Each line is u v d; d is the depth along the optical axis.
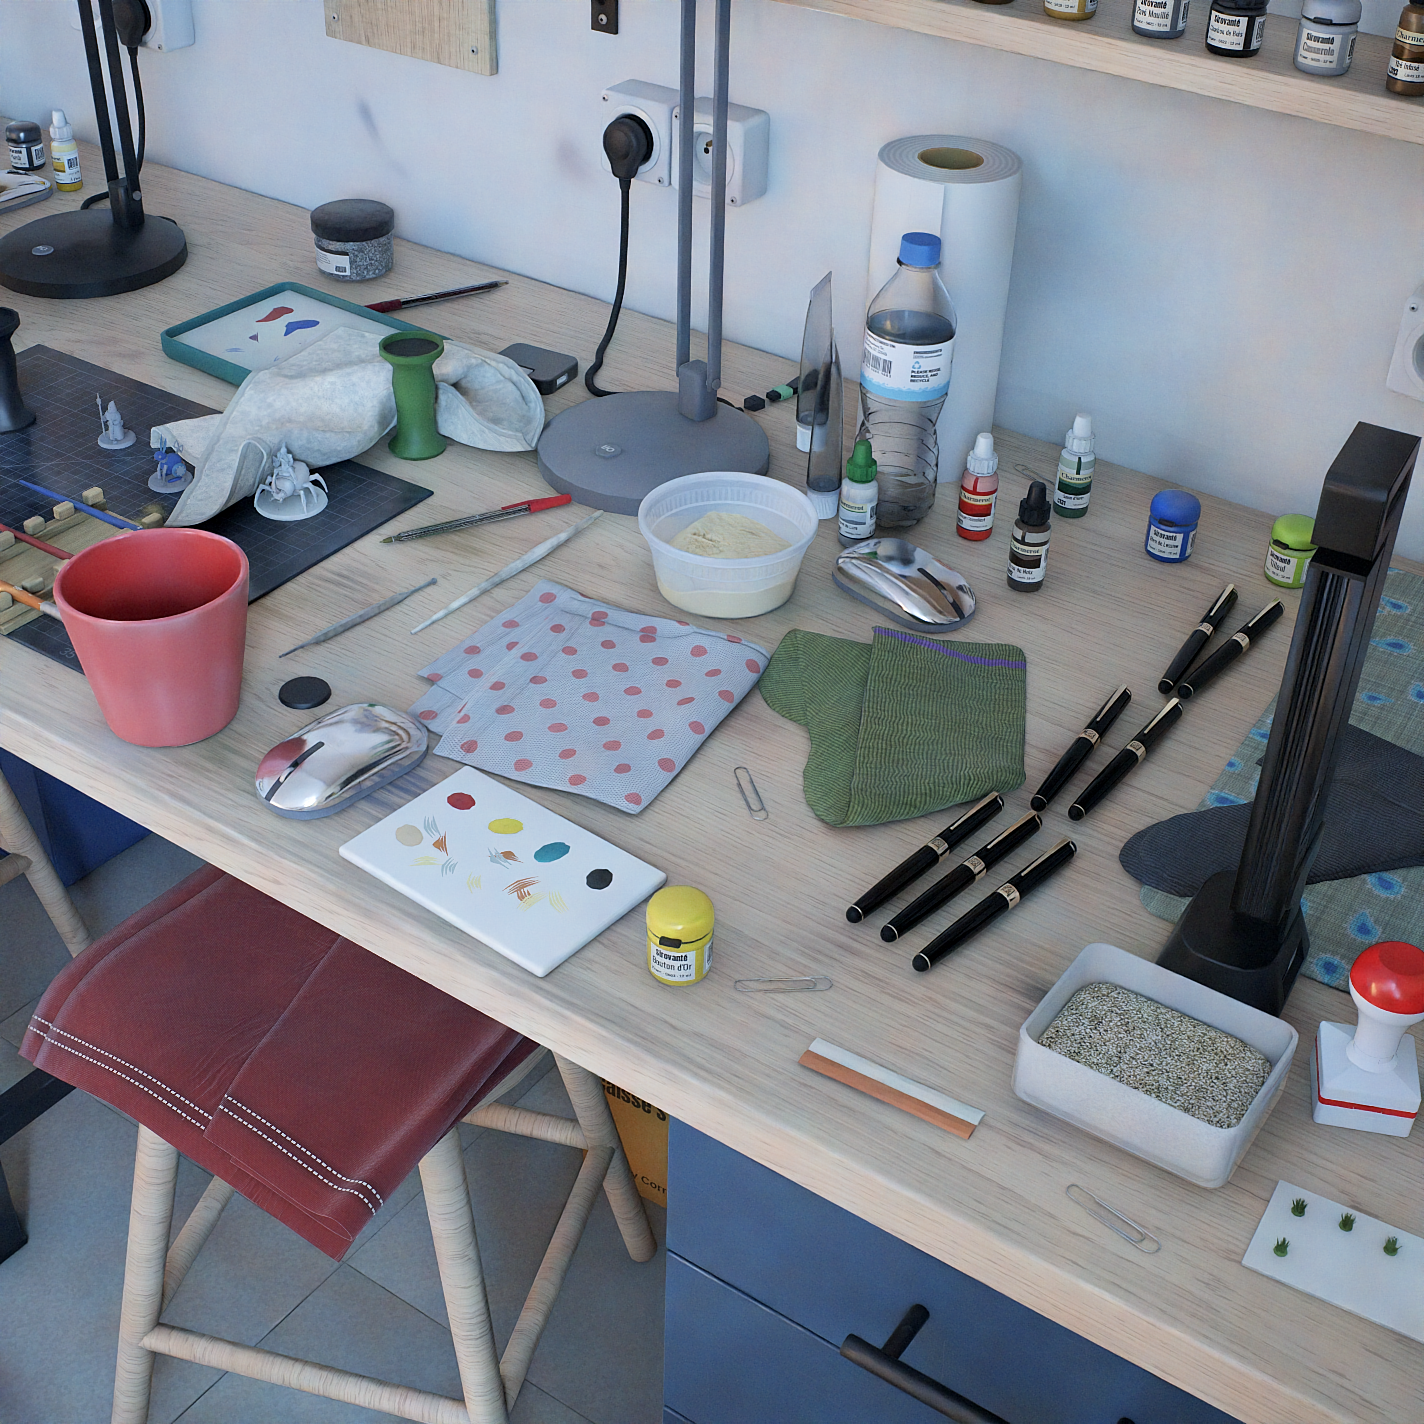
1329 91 1.093
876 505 1.303
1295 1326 0.801
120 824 2.187
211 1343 1.454
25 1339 1.662
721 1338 1.040
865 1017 0.946
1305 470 1.357
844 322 1.527
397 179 1.735
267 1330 1.680
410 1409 1.419
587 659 1.181
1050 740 1.140
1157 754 1.132
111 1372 1.639
